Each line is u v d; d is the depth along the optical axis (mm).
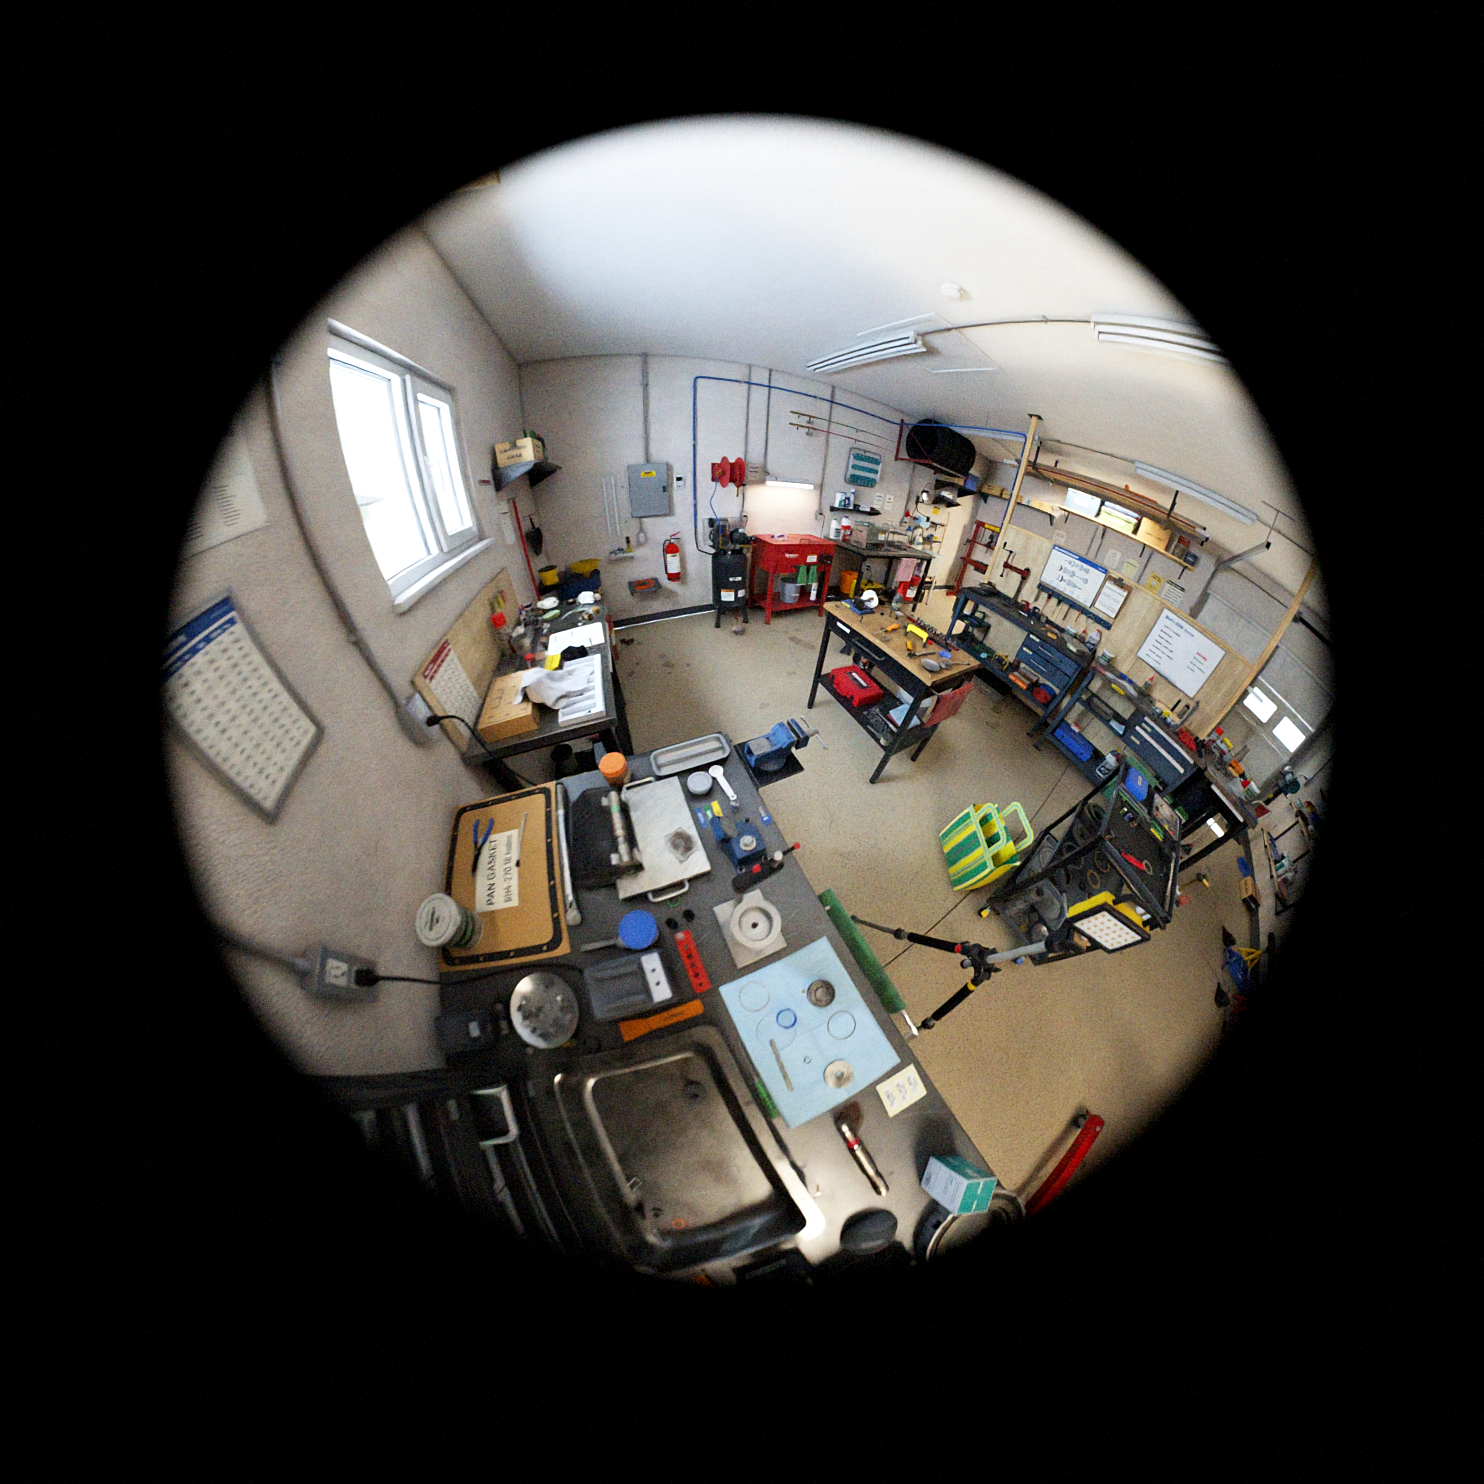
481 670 935
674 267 588
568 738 862
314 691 232
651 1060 295
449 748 665
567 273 475
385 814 358
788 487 2923
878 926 950
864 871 1366
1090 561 1515
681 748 836
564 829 607
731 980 424
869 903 1236
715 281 722
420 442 488
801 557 2958
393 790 402
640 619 3247
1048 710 1938
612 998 332
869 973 463
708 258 545
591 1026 325
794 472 2825
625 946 450
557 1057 266
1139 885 432
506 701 824
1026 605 2176
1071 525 2816
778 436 2494
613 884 546
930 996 861
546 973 365
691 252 497
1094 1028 466
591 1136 162
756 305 950
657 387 1804
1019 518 3571
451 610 776
